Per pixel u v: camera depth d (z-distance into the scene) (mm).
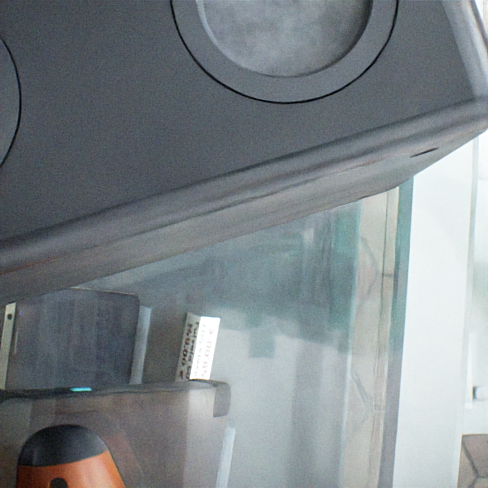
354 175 137
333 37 128
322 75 124
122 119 124
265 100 124
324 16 128
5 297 181
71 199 122
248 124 124
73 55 125
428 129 124
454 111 124
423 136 124
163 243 158
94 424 308
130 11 126
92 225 122
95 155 123
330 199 179
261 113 124
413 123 124
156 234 134
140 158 123
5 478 264
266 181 123
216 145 123
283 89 124
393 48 125
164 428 355
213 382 399
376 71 124
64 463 191
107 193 122
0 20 126
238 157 123
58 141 123
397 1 127
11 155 123
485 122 125
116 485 196
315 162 123
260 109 124
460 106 124
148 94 124
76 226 122
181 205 123
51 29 125
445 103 124
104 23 126
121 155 123
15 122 124
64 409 291
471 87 124
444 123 124
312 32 128
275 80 124
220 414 400
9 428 264
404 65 125
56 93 124
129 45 125
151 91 124
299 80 124
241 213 143
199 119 124
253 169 123
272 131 123
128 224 123
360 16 128
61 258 126
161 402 351
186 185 122
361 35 128
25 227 122
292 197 143
